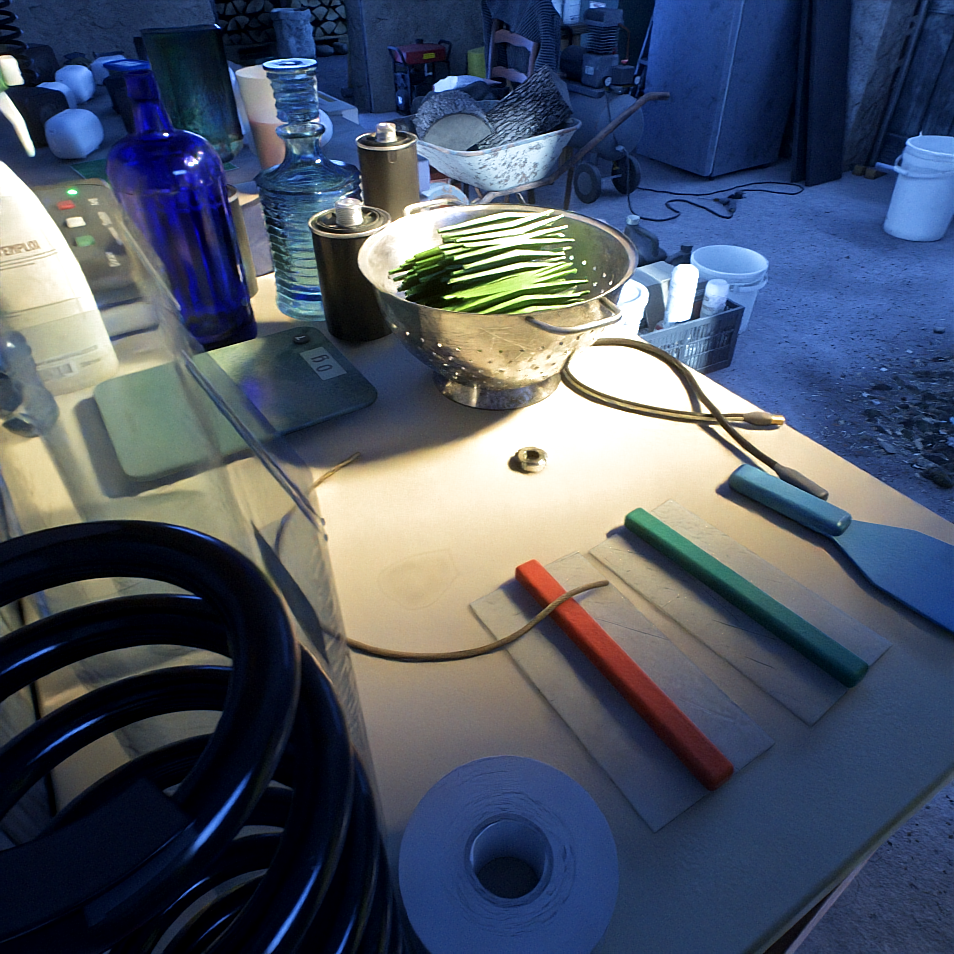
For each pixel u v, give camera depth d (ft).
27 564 0.398
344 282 2.243
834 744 1.281
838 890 2.262
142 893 0.286
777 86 12.488
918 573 1.566
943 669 1.401
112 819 0.284
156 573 0.410
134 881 0.286
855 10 11.977
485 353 1.824
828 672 1.373
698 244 10.676
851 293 9.341
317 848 0.380
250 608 0.374
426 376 2.265
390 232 2.155
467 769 1.121
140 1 13.624
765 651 1.426
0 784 0.463
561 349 1.866
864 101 12.481
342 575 1.609
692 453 1.943
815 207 11.850
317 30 23.133
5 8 12.653
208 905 0.770
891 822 1.175
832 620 1.497
